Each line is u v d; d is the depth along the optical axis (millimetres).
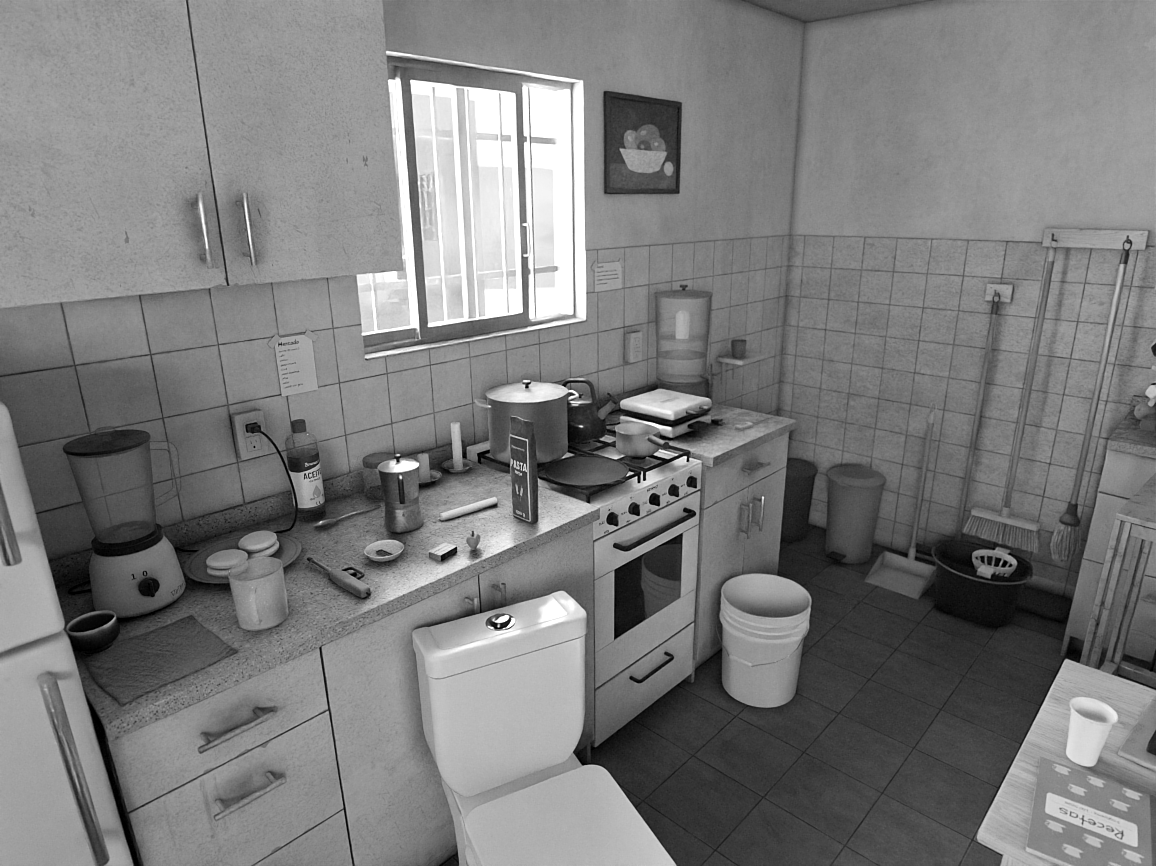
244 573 1592
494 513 1899
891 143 3138
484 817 1474
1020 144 2804
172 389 1654
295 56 1416
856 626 2923
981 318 3047
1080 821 1078
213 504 1777
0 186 1128
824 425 3671
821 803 2058
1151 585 2432
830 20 3193
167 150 1290
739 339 3294
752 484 2578
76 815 1111
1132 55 2501
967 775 2145
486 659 1501
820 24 3227
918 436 3350
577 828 1445
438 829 1766
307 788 1460
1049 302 2858
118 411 1582
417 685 1620
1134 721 1298
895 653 2742
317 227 1523
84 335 1505
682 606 2415
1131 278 2653
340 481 2003
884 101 3117
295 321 1834
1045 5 2641
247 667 1284
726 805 2059
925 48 2956
